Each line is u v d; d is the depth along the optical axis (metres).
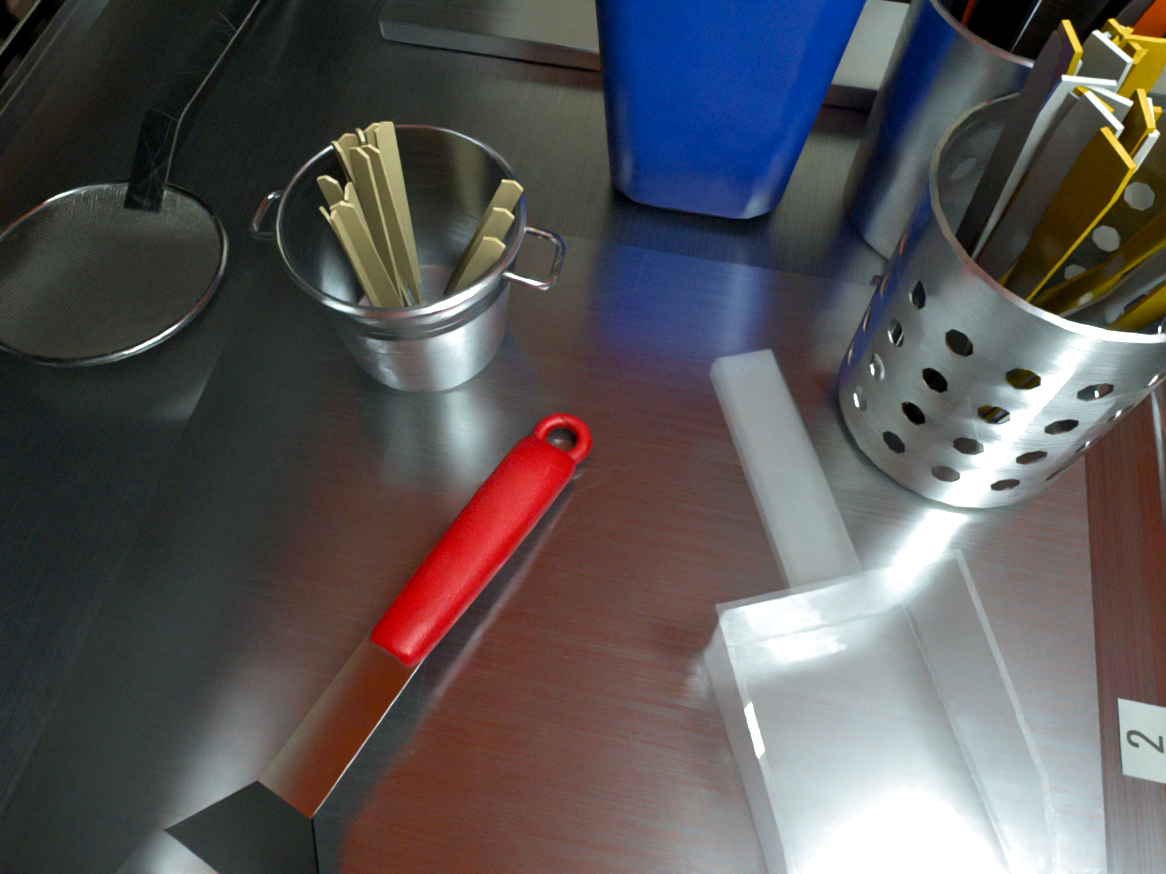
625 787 0.321
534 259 0.432
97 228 0.447
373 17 0.534
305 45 0.523
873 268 0.447
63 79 0.510
